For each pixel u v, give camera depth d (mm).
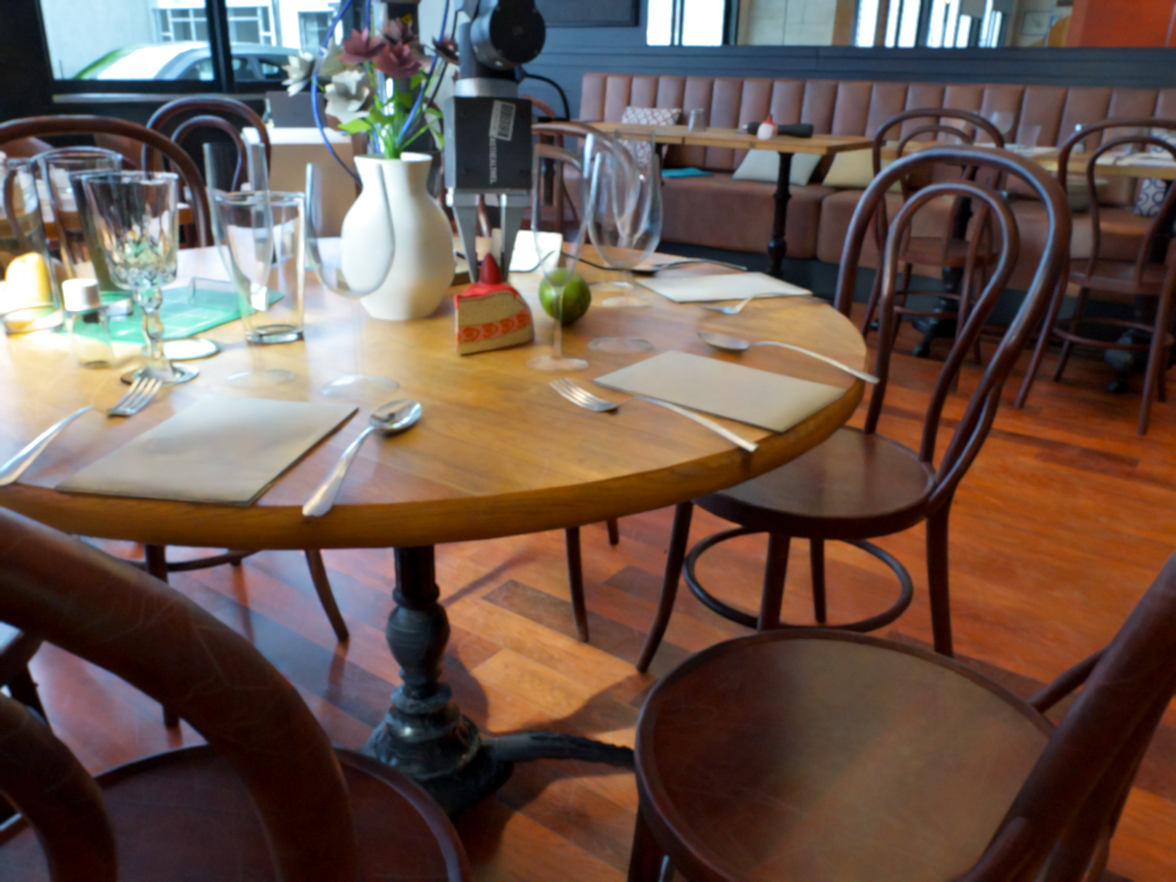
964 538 2265
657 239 4599
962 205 3716
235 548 653
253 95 5820
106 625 264
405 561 1247
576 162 1906
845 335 1089
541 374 927
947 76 4566
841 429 1646
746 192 4683
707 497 1392
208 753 841
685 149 5327
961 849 759
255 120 2519
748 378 916
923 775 839
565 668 1741
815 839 766
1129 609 1977
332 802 319
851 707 927
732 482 763
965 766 851
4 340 997
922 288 4369
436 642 1284
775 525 1331
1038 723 904
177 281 1278
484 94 926
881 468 1490
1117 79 4166
